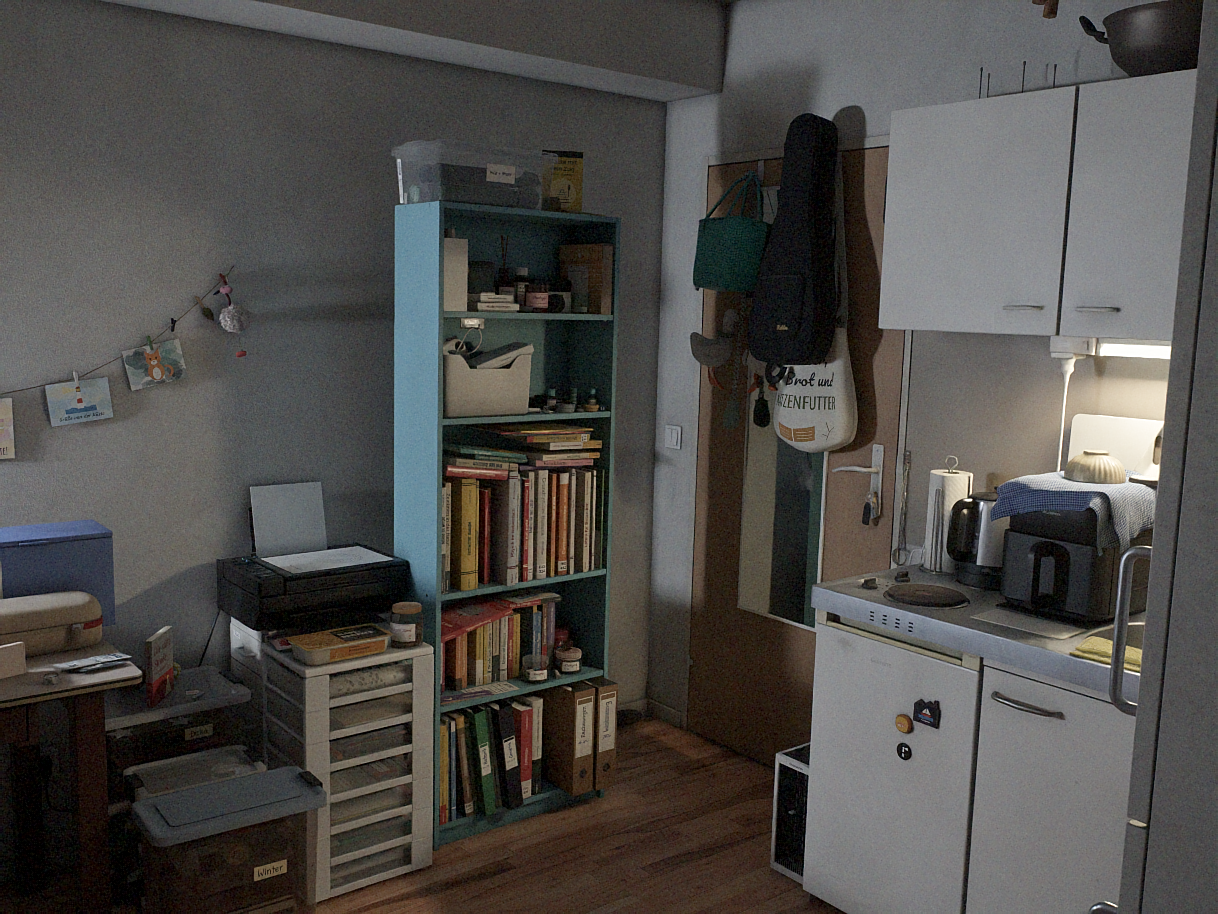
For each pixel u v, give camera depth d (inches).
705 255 141.59
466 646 126.72
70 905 109.83
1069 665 88.32
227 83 117.81
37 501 111.25
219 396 121.31
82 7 108.39
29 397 109.66
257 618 113.46
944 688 98.54
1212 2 31.22
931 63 122.14
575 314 125.83
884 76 127.00
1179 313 32.45
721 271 137.41
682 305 155.31
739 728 151.40
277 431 125.88
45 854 115.34
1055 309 100.65
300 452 127.89
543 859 121.57
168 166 115.13
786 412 134.34
